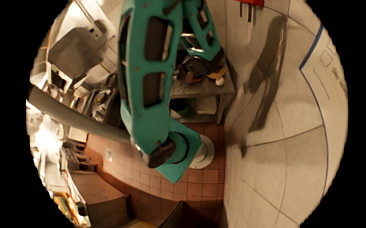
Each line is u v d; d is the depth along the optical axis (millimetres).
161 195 1038
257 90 297
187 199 954
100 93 858
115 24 388
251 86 346
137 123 136
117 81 887
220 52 215
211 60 210
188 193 994
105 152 1589
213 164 1101
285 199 75
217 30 501
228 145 933
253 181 272
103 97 811
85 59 466
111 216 514
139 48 77
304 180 52
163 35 97
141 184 1162
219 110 845
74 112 143
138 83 102
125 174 1284
